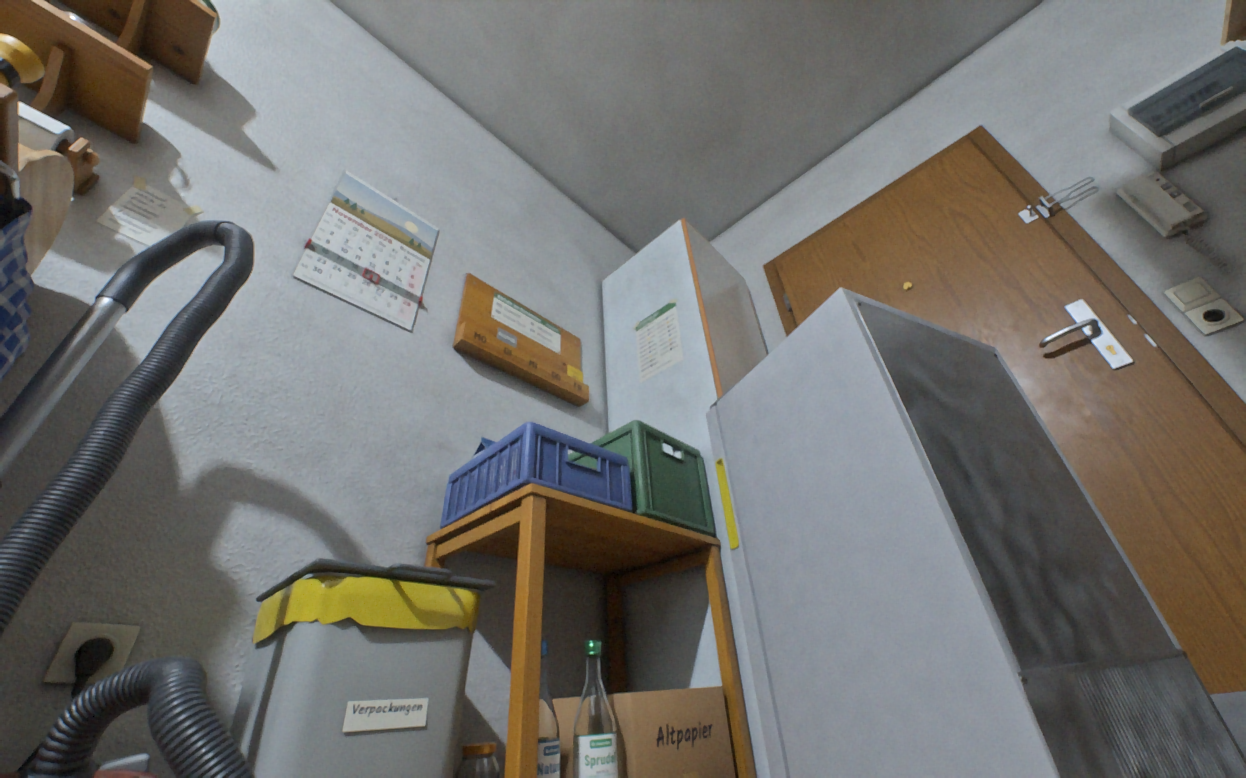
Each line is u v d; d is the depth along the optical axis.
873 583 0.649
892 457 0.659
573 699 0.944
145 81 0.873
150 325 0.864
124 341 0.824
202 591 0.764
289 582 0.681
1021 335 1.400
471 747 0.807
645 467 1.147
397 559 1.021
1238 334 1.088
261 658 0.673
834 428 0.766
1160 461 1.091
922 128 1.955
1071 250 1.401
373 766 0.579
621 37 1.809
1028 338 1.384
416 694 0.648
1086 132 1.496
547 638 1.213
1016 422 0.829
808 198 2.267
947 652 0.543
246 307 1.008
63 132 0.774
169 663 0.390
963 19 1.813
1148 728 0.529
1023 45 1.764
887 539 0.642
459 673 0.703
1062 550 0.660
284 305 1.072
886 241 1.849
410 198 1.529
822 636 0.710
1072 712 0.485
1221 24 1.326
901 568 0.616
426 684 0.662
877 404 0.698
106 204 0.888
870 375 0.720
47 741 0.359
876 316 0.809
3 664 0.583
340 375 1.102
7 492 0.648
